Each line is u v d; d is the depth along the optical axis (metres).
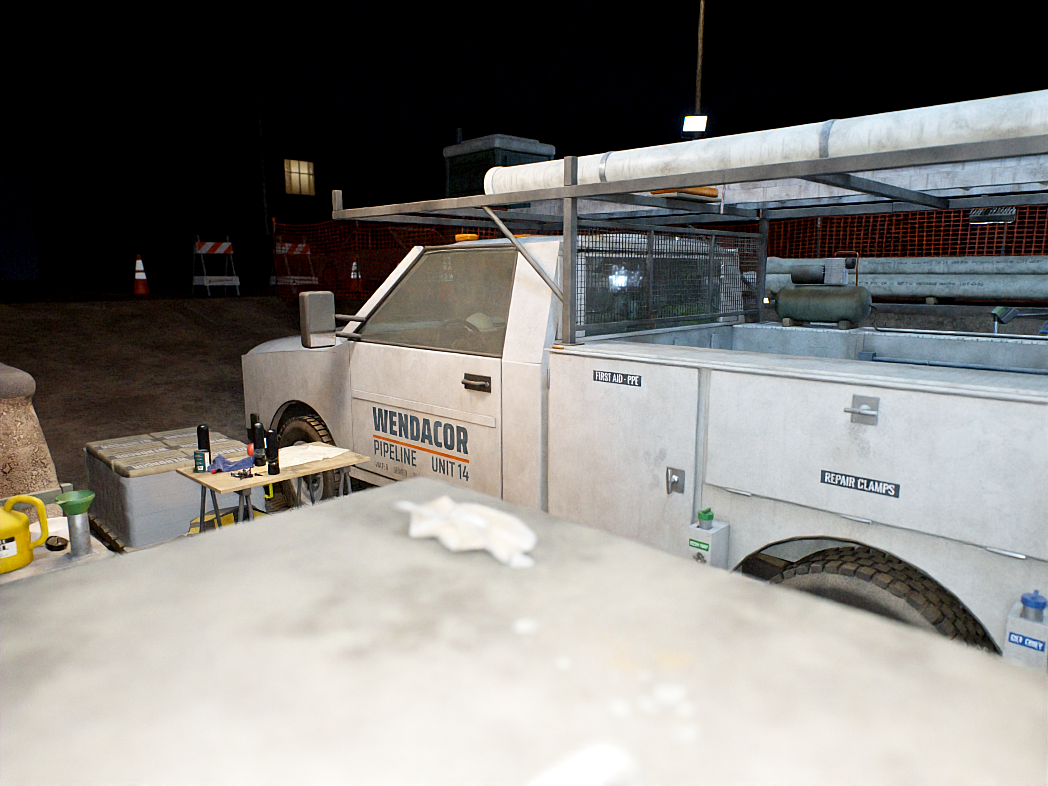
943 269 9.180
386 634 0.707
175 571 0.857
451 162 10.377
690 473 2.701
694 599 0.781
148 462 4.455
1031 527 1.967
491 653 0.672
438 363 3.714
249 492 3.338
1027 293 8.213
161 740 0.549
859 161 2.227
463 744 0.543
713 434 2.612
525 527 0.970
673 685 0.620
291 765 0.521
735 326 4.274
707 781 0.504
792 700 0.598
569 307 3.114
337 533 0.979
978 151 2.009
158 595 0.793
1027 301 9.142
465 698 0.601
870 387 2.213
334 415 4.506
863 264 9.846
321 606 0.766
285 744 0.544
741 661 0.658
